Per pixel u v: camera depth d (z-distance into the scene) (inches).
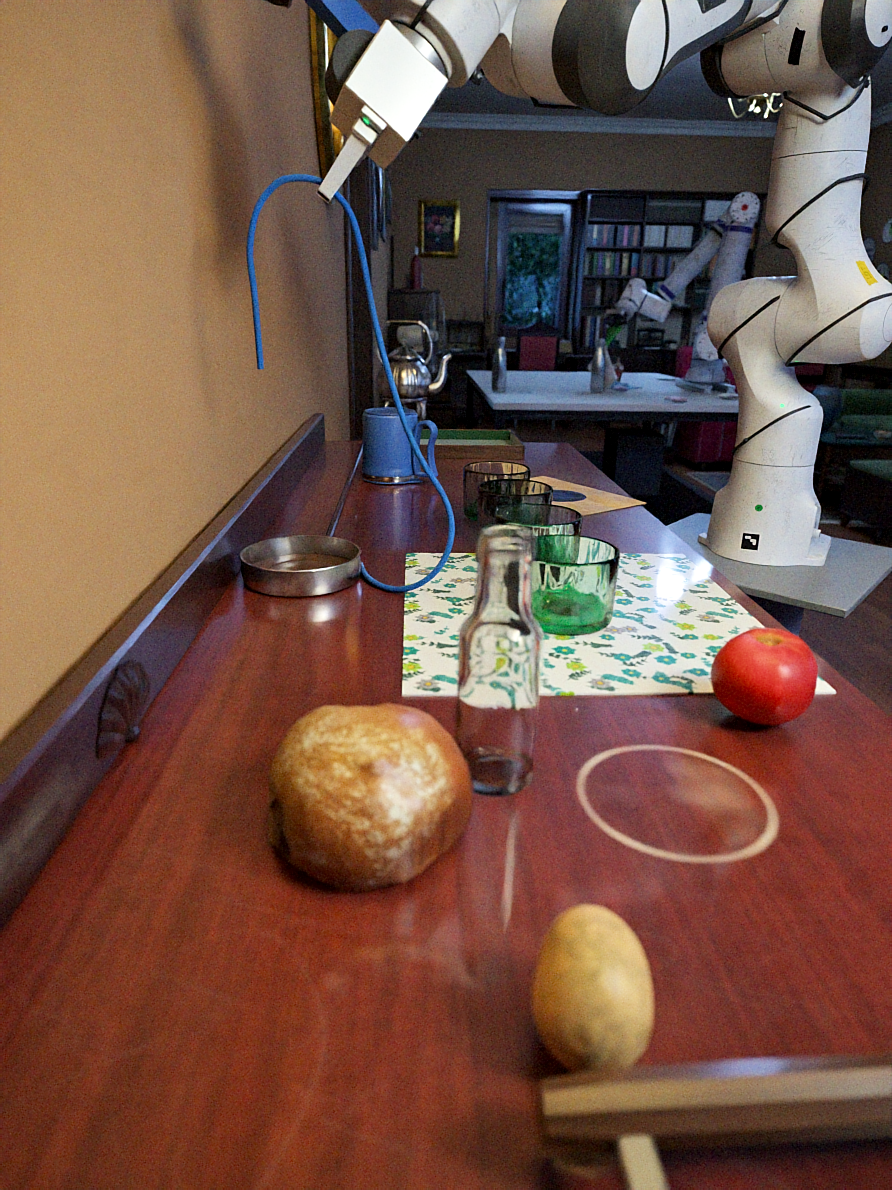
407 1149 9.11
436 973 11.54
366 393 143.49
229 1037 10.47
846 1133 8.44
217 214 30.60
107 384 19.55
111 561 19.82
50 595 16.47
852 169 36.16
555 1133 8.25
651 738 18.03
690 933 12.37
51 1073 9.94
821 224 36.89
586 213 299.52
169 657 20.40
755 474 42.12
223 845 14.20
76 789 14.74
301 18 53.82
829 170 36.04
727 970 11.68
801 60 32.78
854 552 45.46
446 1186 8.73
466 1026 10.69
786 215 37.59
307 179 24.38
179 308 25.60
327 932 12.26
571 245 321.27
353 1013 10.86
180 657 21.37
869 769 16.94
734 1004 11.11
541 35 24.58
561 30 23.89
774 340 40.01
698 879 13.55
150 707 19.02
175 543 25.19
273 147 42.97
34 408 15.77
